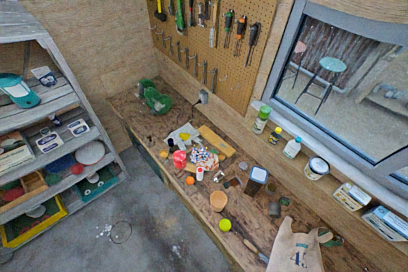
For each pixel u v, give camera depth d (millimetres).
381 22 723
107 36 1730
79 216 2250
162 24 1710
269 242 1339
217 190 1538
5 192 1727
